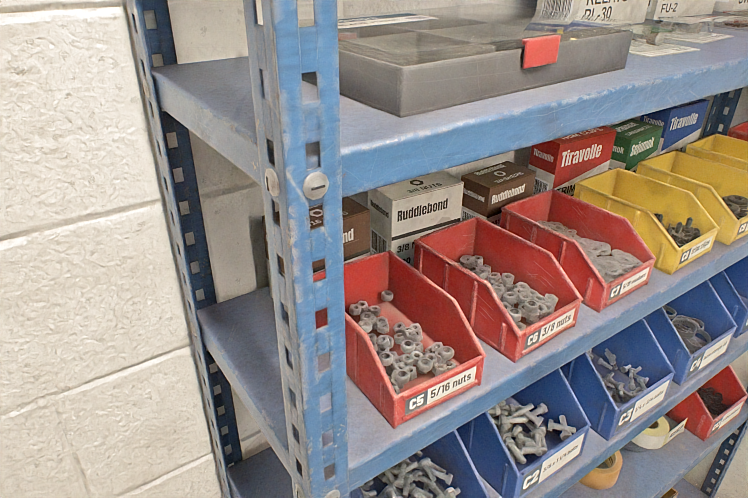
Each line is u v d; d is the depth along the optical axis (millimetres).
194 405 747
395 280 633
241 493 757
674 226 810
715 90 560
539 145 854
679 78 510
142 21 499
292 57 278
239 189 652
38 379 606
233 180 641
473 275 587
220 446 726
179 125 557
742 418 1316
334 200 331
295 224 322
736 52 601
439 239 677
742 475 1466
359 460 470
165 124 549
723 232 800
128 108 544
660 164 918
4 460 622
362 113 389
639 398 831
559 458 767
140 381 682
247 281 711
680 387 940
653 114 994
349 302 628
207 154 610
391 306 653
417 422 507
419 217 702
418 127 362
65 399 634
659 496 1151
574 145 838
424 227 714
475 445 773
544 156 851
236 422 772
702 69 530
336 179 325
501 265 695
